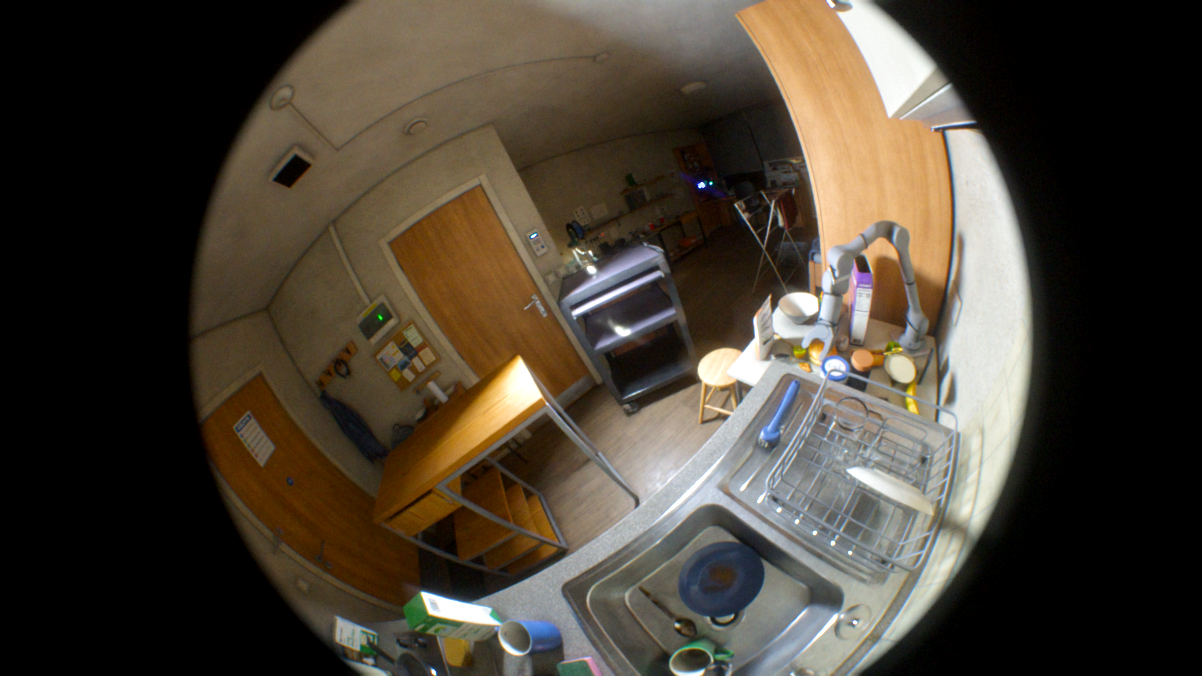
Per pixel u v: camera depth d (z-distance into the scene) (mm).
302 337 820
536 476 1646
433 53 331
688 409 1631
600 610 259
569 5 359
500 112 1173
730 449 438
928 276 313
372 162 729
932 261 276
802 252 2216
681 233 4512
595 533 1113
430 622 114
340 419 1005
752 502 329
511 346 1817
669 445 1457
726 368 1213
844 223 567
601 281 1316
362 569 398
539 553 1022
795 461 344
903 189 273
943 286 256
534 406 767
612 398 2074
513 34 458
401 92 431
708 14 461
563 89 1222
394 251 1192
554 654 156
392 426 1383
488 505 1006
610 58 951
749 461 401
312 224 624
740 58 1026
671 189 4147
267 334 500
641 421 1730
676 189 4204
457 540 826
